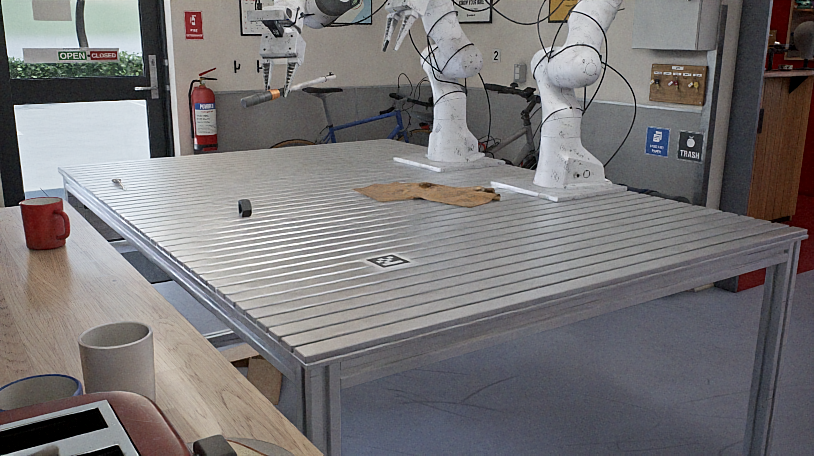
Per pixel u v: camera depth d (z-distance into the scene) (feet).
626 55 14.021
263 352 3.955
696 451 8.309
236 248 5.143
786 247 5.672
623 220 5.988
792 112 17.560
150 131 16.180
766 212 17.859
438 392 9.630
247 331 4.159
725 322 12.037
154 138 16.257
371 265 4.787
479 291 4.321
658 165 13.740
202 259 4.910
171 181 7.412
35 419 1.611
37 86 14.800
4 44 14.338
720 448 8.373
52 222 5.038
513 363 10.490
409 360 3.822
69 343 3.560
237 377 3.223
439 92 8.282
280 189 7.072
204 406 2.972
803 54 17.327
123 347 2.762
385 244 5.265
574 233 5.589
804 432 8.722
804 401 9.460
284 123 17.147
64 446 1.507
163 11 15.562
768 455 6.218
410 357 3.841
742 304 12.846
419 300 4.169
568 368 10.346
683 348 11.030
